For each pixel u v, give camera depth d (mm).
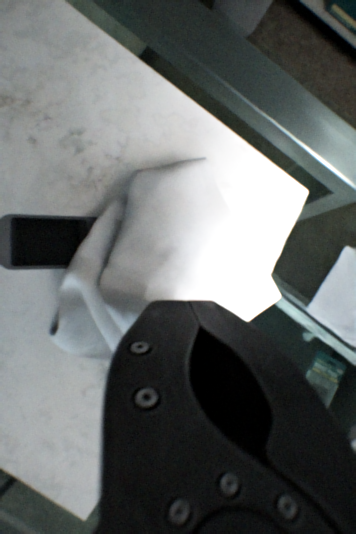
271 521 65
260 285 279
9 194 252
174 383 93
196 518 64
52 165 259
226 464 74
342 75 1394
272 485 71
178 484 69
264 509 67
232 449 77
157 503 66
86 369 253
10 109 257
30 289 251
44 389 247
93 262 236
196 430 81
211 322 127
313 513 67
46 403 247
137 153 270
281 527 64
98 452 251
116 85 271
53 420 247
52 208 257
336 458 78
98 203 262
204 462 74
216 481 71
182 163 261
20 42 261
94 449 250
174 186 257
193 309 138
